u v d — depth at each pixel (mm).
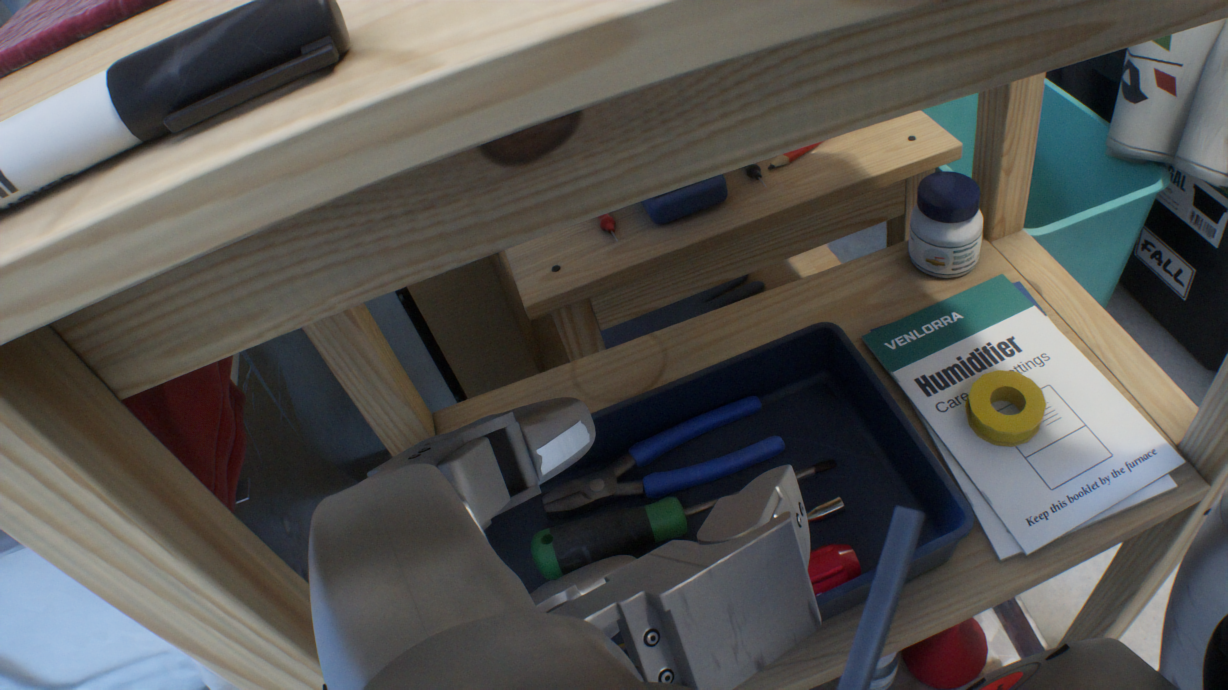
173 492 230
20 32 230
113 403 214
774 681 450
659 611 144
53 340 194
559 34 133
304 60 137
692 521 535
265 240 201
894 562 61
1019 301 593
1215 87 707
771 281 1091
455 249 221
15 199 138
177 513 228
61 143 133
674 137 216
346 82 137
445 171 203
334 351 540
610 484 553
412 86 132
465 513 152
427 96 134
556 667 89
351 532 143
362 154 137
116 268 137
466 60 132
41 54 223
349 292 220
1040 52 227
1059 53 229
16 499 186
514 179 211
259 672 276
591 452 573
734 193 722
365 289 221
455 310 974
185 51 133
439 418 653
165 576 224
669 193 693
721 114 214
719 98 211
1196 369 978
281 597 276
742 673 147
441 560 133
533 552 509
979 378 534
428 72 132
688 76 204
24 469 180
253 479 602
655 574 150
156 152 139
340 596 128
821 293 656
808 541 192
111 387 216
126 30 215
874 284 650
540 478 237
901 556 61
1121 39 232
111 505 198
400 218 209
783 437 565
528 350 1054
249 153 131
